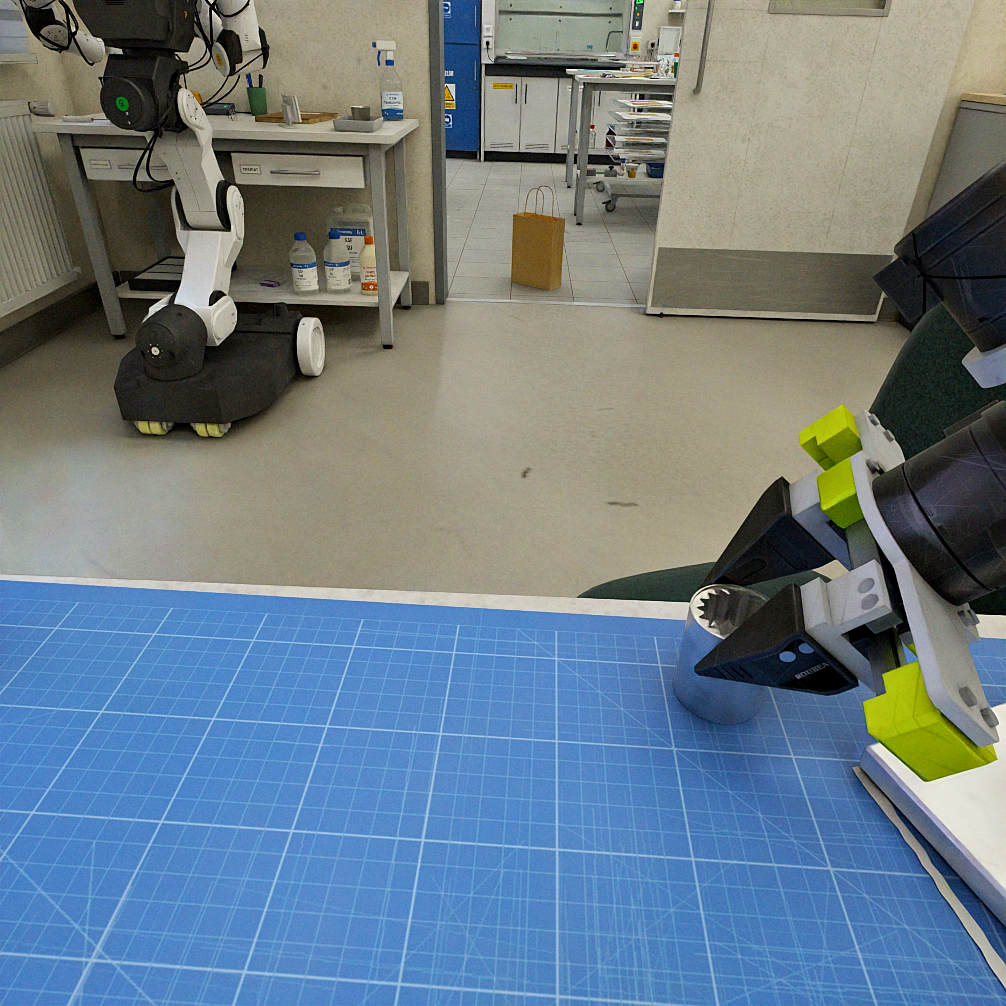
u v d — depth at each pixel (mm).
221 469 2008
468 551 1712
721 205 3009
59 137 2462
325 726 316
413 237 3189
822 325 3219
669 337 3031
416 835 273
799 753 310
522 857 267
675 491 1970
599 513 1867
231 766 297
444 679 341
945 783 283
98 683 333
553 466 2071
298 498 1891
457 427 2266
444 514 1844
